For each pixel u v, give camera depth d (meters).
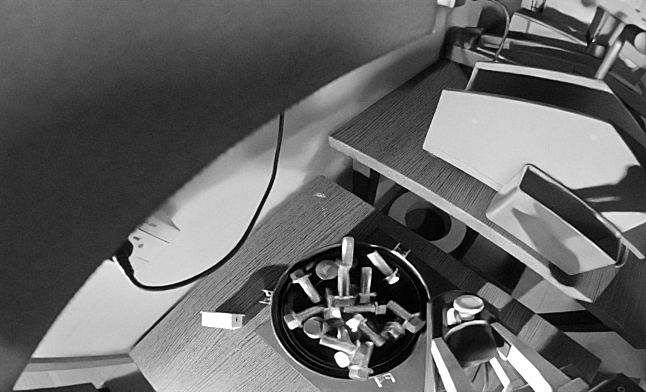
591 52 0.274
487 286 0.366
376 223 0.439
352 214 0.451
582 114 0.159
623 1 0.397
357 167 0.503
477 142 0.289
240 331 0.361
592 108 0.217
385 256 0.364
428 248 0.409
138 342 0.363
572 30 0.395
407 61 0.454
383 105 0.451
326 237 0.433
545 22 0.394
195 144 0.055
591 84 0.194
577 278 0.261
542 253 0.270
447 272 0.386
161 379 0.314
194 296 0.393
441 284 0.374
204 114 0.052
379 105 0.451
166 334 0.358
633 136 0.188
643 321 0.196
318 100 0.347
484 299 0.356
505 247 0.319
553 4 0.737
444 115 0.292
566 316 0.393
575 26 0.750
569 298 0.967
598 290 0.245
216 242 0.389
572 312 0.383
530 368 0.109
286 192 0.461
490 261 0.943
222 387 0.312
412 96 0.462
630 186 0.156
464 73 0.498
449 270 0.387
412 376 0.306
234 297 0.390
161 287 0.149
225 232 0.392
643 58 0.306
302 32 0.054
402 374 0.309
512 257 0.939
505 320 0.333
